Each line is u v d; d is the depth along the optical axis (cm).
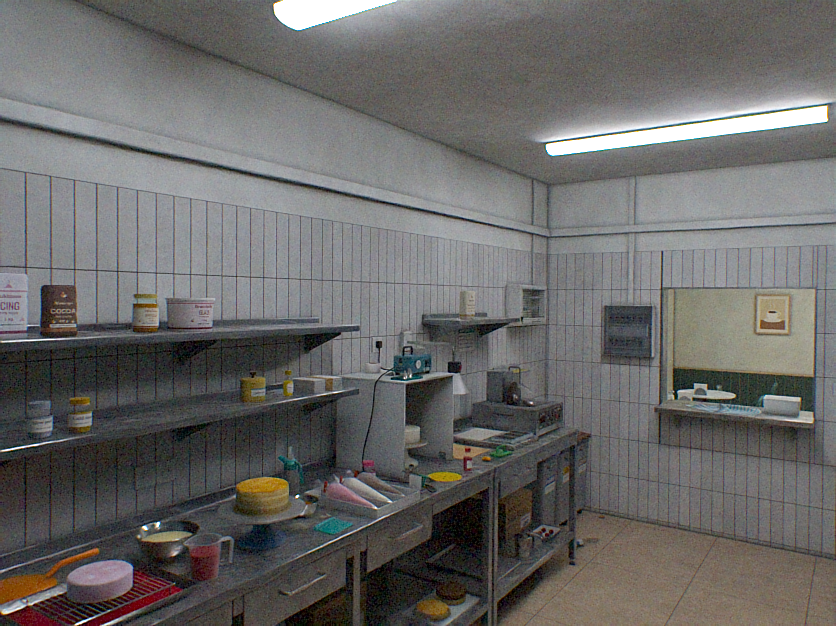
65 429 209.3
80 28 224.7
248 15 231.7
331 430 334.9
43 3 214.6
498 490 343.1
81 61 225.1
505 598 385.5
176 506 255.9
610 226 531.2
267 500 221.4
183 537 219.4
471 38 249.8
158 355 251.0
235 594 194.8
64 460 222.1
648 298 518.3
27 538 212.9
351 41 253.8
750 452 479.4
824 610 377.1
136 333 222.2
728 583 410.4
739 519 483.9
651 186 516.6
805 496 460.7
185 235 260.2
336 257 335.7
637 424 523.9
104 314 232.8
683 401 527.1
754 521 478.5
